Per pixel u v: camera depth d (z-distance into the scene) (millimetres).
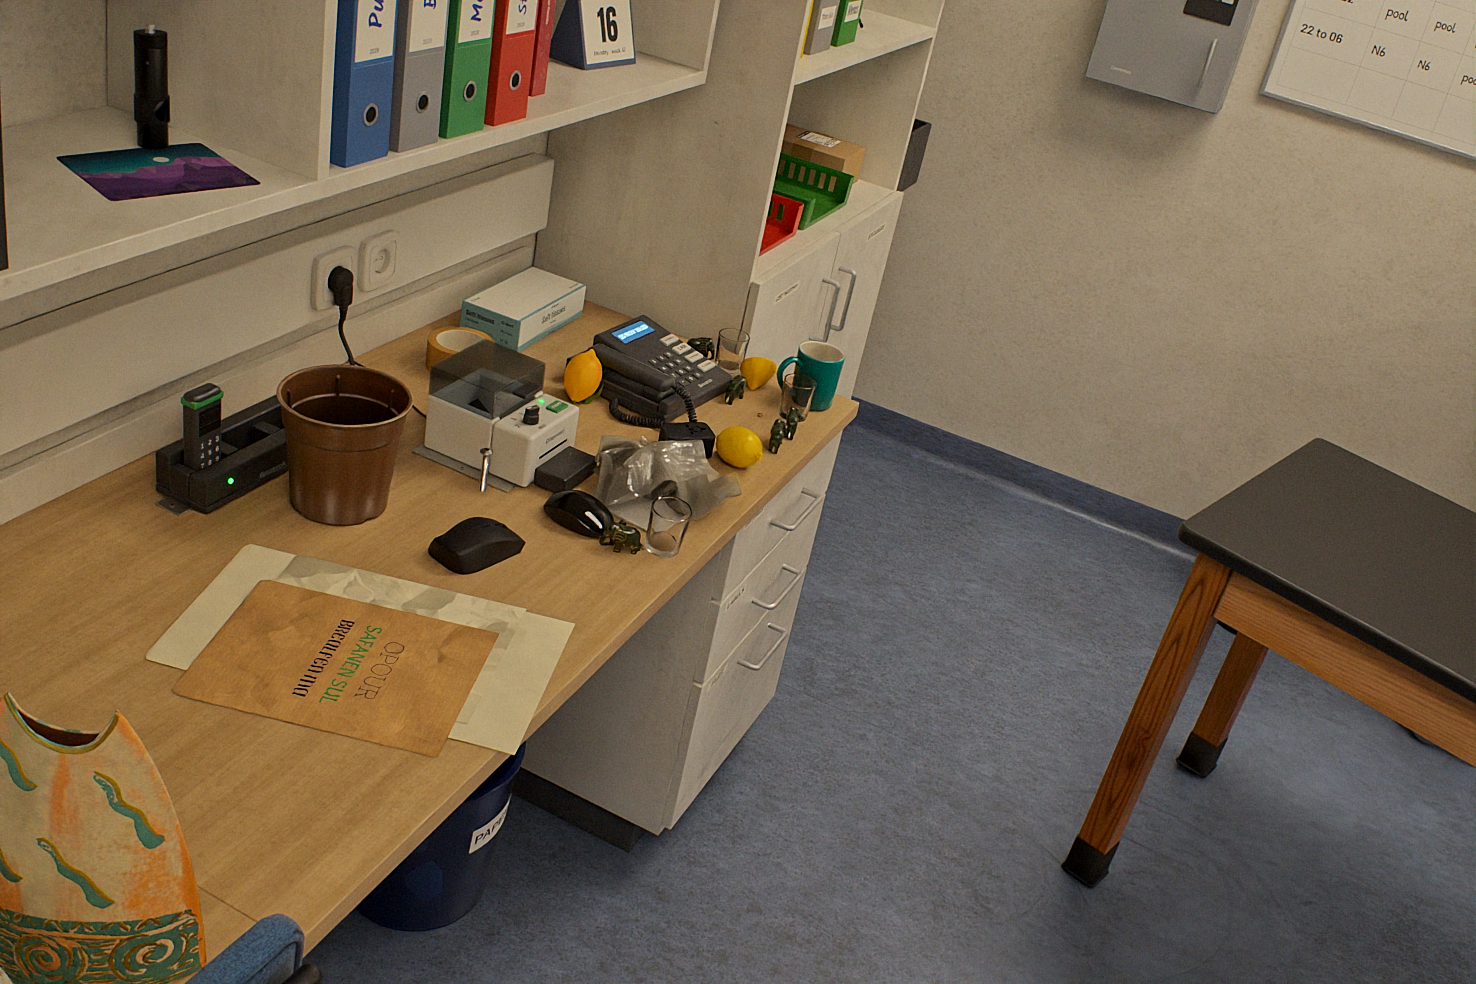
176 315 1661
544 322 2261
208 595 1517
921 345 3716
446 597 1596
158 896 1033
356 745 1359
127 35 1445
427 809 1303
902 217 3601
